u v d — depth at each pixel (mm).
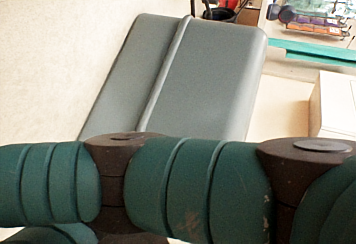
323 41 1513
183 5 413
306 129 970
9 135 172
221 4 1499
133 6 277
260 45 246
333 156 53
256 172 58
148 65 255
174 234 69
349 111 832
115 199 76
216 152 67
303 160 51
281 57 1358
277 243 56
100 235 110
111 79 255
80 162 77
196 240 66
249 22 1727
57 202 75
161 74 243
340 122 791
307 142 64
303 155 54
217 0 489
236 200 58
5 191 73
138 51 263
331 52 1214
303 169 51
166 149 72
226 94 228
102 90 252
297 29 1531
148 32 271
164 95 237
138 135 87
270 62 1317
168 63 248
